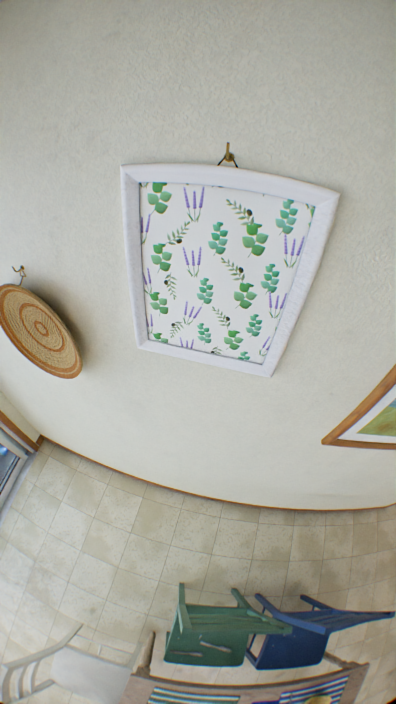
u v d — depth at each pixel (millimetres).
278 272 295
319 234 236
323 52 83
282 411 516
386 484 801
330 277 285
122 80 155
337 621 319
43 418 1188
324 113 146
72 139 220
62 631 476
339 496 998
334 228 239
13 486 1281
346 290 289
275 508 1372
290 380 440
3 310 483
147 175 237
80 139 220
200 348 430
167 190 253
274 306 332
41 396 908
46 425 1293
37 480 1388
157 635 621
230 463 828
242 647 407
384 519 1175
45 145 226
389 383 350
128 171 233
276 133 182
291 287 303
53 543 1038
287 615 513
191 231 286
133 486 1514
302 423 534
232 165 223
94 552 1068
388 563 832
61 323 425
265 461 749
